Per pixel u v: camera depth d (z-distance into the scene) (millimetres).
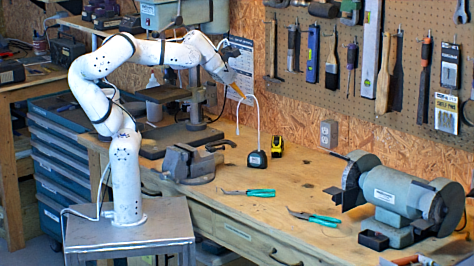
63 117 4063
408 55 2955
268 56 3514
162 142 3475
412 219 2610
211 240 3380
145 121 3844
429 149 3012
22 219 4662
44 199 4366
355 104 3201
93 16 4121
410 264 2531
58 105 4171
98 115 2760
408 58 2958
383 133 3161
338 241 2682
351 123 3275
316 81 3332
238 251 3022
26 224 4687
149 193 3321
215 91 3868
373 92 3061
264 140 3578
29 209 4670
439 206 2528
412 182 2485
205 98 3562
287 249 2807
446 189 2506
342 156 2700
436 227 2548
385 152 3175
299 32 3212
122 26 3917
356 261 2555
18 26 5263
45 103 4276
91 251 2758
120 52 2731
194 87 3555
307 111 3448
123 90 4421
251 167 3288
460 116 2806
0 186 4475
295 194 3037
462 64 2793
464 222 2796
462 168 2921
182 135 3552
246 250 2983
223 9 3503
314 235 2725
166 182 3224
